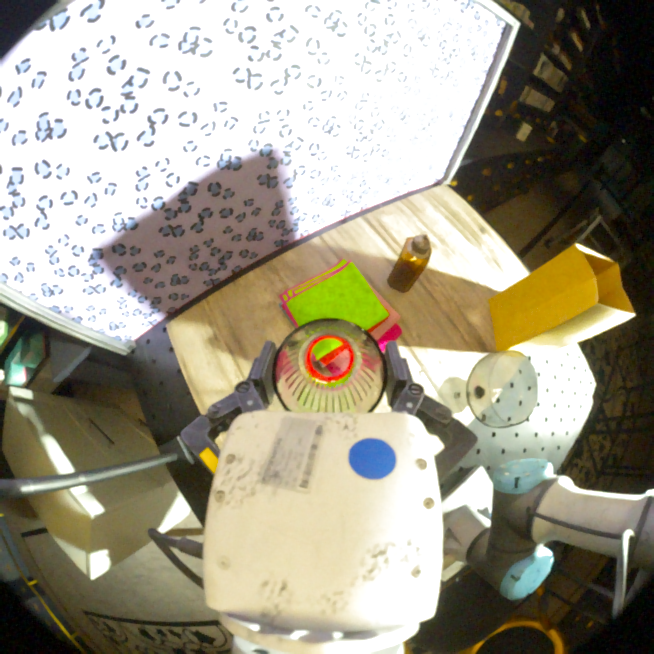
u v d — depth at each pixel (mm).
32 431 324
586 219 958
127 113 125
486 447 367
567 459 946
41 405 476
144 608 476
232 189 308
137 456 718
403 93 279
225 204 325
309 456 87
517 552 136
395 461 84
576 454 901
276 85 196
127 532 404
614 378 1131
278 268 488
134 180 196
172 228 296
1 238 86
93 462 481
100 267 249
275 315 452
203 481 341
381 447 90
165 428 370
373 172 447
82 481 130
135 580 595
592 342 1259
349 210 527
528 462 215
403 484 75
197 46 106
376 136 355
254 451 90
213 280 459
